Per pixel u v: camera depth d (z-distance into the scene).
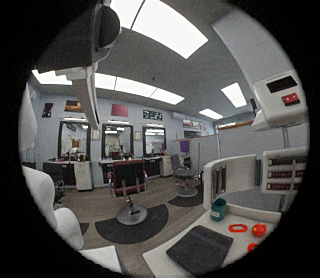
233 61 1.327
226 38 0.599
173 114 4.130
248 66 0.504
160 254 0.171
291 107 0.062
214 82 2.170
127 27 0.754
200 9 0.504
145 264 0.342
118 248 0.486
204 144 2.712
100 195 1.665
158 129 3.699
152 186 2.459
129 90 2.429
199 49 1.215
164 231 0.834
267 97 0.104
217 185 0.345
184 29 0.853
